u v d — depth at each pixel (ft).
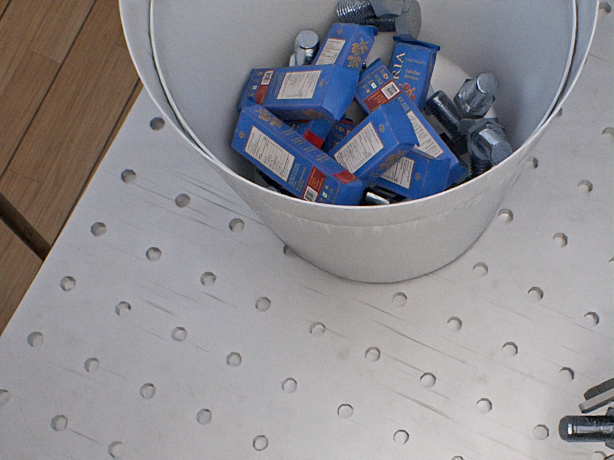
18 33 6.182
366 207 2.005
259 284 2.919
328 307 2.904
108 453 2.820
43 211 5.954
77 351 2.880
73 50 6.161
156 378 2.863
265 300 2.947
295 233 2.412
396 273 2.762
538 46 2.546
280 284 2.919
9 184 5.988
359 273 2.757
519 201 2.969
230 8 2.611
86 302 2.909
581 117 3.022
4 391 2.889
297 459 2.814
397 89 2.738
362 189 2.546
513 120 2.852
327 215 2.085
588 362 2.869
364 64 2.968
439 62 3.046
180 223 2.957
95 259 2.935
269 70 2.697
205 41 2.552
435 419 2.836
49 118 6.072
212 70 2.619
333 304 2.906
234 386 2.857
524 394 2.850
